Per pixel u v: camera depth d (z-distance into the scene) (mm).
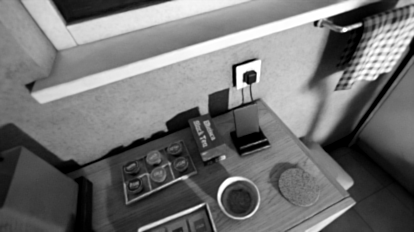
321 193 482
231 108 717
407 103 1046
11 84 392
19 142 480
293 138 600
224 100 673
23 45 364
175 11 536
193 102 622
